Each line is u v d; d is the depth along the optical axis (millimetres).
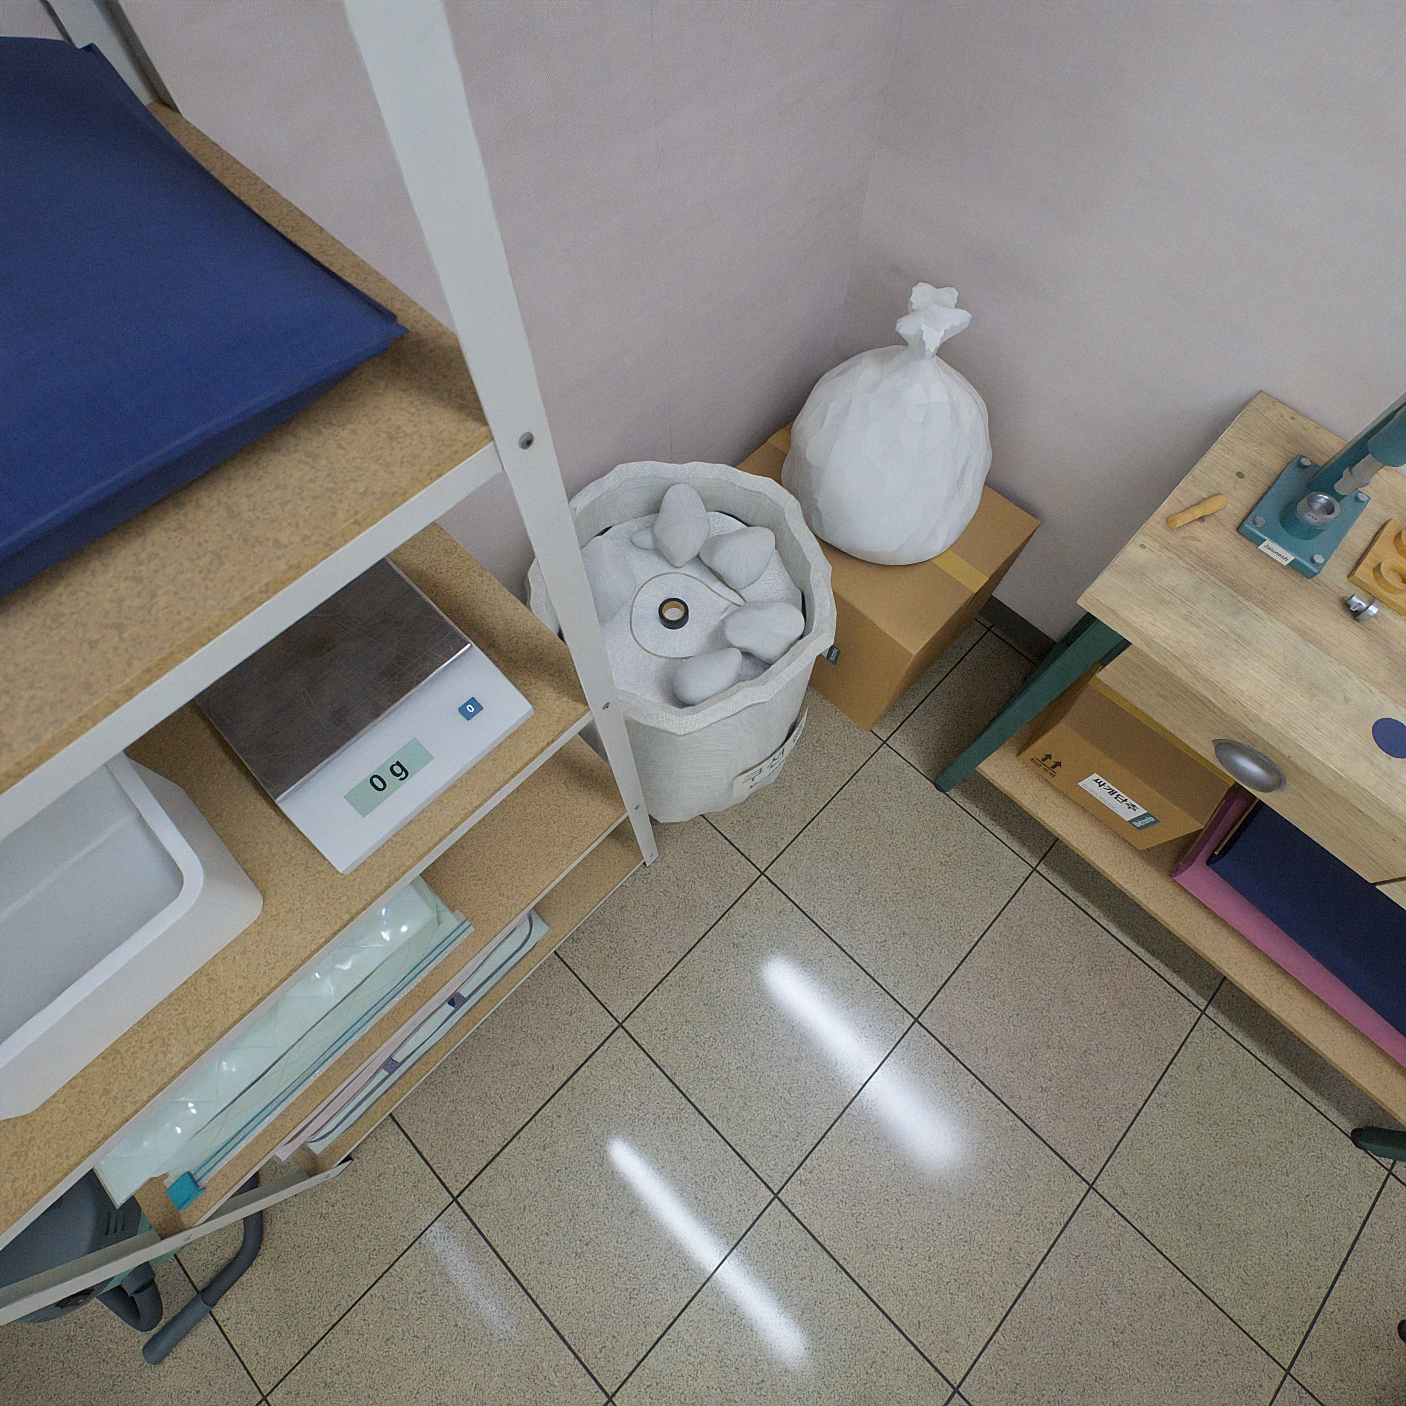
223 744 741
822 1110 1427
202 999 644
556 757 1191
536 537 490
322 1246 1327
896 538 1303
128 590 351
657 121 878
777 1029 1486
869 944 1555
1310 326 963
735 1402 1242
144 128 360
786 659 1092
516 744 744
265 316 318
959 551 1457
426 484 390
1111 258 1088
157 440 313
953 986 1522
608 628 1233
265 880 687
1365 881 1268
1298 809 949
